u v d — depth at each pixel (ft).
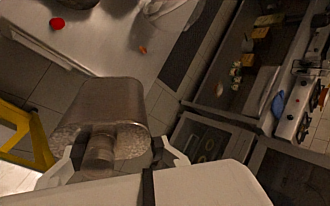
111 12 1.265
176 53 5.624
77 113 0.529
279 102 4.086
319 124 5.159
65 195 0.338
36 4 0.993
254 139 4.176
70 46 1.143
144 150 0.564
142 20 1.439
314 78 4.415
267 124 4.165
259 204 0.363
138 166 5.648
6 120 2.700
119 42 1.353
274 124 4.542
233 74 6.442
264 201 0.370
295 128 4.204
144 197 0.333
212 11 6.319
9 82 3.169
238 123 6.726
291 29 7.056
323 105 4.493
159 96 5.580
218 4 6.452
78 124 0.476
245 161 4.103
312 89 4.437
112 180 0.377
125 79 0.804
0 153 1.321
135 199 0.346
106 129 0.497
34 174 1.395
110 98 0.629
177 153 0.498
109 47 1.311
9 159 1.309
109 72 1.354
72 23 1.123
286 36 7.056
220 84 6.331
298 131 4.318
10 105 2.735
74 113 0.529
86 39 1.196
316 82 4.551
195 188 0.380
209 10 6.202
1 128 2.448
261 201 0.369
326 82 5.515
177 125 5.813
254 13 6.953
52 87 3.610
